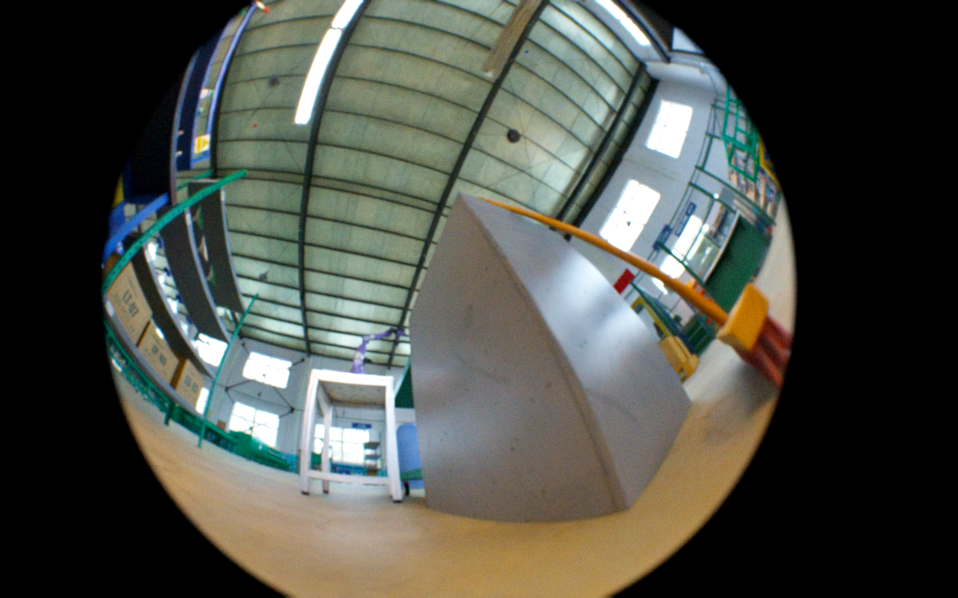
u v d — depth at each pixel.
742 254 1.118
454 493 0.368
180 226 0.557
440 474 0.456
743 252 1.089
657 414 0.197
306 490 0.521
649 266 0.297
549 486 0.181
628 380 0.241
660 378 0.288
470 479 0.335
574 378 0.214
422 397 0.708
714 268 1.774
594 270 0.688
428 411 0.629
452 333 0.573
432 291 0.816
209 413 5.912
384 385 1.106
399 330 1.619
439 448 0.499
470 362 0.454
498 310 0.396
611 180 8.266
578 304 0.372
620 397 0.206
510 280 0.378
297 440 8.352
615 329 0.362
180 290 0.797
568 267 0.541
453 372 0.521
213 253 1.092
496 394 0.346
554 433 0.213
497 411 0.330
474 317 0.478
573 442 0.183
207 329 1.108
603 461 0.137
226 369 8.567
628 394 0.215
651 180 6.013
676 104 3.246
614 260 8.136
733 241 1.310
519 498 0.212
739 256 1.194
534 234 0.672
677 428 0.179
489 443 0.323
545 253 0.544
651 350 0.374
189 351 0.718
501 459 0.281
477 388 0.405
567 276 0.474
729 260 1.440
